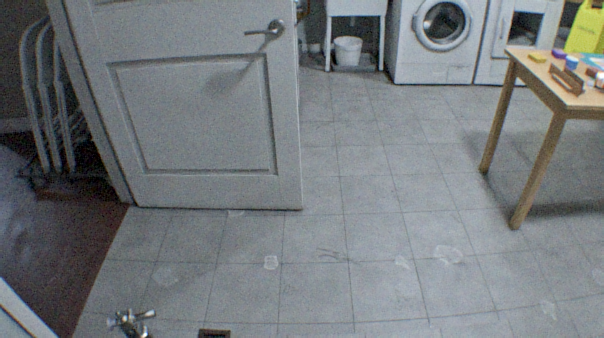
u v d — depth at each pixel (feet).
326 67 10.688
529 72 4.882
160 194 6.186
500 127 6.209
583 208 5.937
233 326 4.593
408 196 6.460
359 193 6.573
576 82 4.245
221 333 4.500
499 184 6.598
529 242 5.445
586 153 7.260
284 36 4.423
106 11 4.229
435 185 6.661
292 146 5.449
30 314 3.347
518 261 5.172
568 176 6.674
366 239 5.722
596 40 7.863
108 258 5.490
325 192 6.627
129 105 5.108
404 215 6.097
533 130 8.043
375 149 7.617
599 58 5.366
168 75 4.801
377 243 5.647
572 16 10.906
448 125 8.280
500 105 5.985
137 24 4.344
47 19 5.449
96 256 5.516
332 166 7.215
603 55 5.499
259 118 5.182
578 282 4.728
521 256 5.241
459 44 9.148
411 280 5.070
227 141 5.449
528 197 5.203
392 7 9.597
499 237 5.583
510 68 5.544
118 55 4.611
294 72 4.719
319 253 5.539
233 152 5.571
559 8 8.334
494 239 5.559
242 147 5.507
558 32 11.319
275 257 5.501
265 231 5.929
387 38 10.516
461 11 8.519
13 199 6.646
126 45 4.522
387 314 4.663
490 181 6.679
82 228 6.014
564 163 7.012
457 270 5.148
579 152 7.299
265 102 5.038
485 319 4.469
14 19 6.992
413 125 8.313
